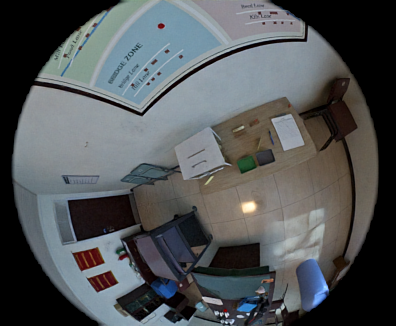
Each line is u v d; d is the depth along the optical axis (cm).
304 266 57.7
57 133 24.2
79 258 74.4
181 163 71.7
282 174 114.7
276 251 103.5
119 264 151.0
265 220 122.1
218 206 160.4
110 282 95.8
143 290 131.3
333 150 64.8
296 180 103.1
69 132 31.5
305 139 51.0
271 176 123.0
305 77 30.2
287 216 105.2
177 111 61.4
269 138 67.1
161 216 225.3
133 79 29.3
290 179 108.1
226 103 64.2
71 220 105.2
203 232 149.8
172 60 27.0
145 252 94.7
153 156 118.9
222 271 83.7
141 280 153.8
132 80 29.5
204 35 17.4
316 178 84.7
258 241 122.6
